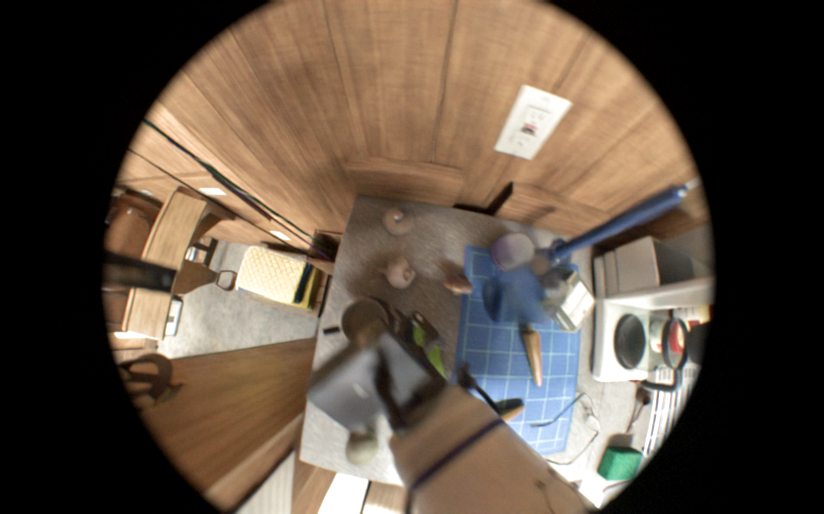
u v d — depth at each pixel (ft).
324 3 0.358
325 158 1.205
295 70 0.604
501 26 0.383
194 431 0.598
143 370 0.771
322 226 2.470
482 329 1.171
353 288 1.236
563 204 1.079
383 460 0.970
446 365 1.126
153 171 1.321
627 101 0.437
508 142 0.841
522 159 0.934
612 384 1.057
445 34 0.449
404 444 0.374
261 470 0.688
